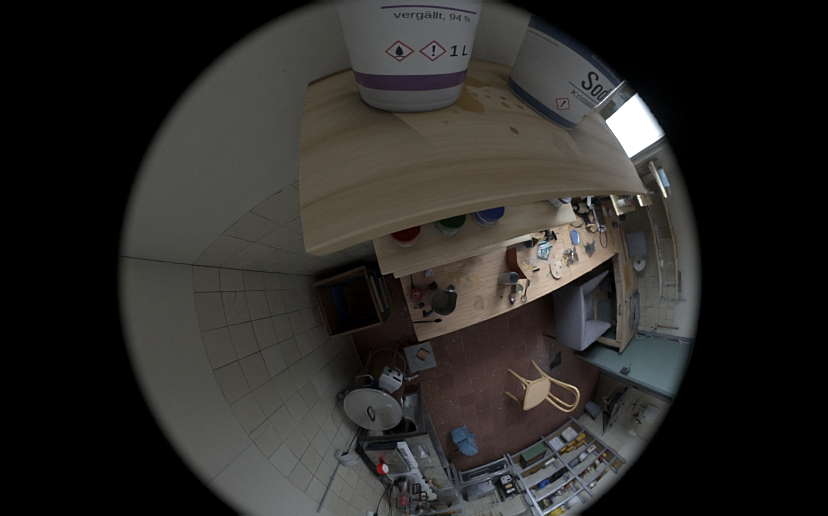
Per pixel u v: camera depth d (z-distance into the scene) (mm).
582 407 1676
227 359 396
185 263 279
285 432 484
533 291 929
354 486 581
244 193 251
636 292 936
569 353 1757
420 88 66
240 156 161
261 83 65
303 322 1057
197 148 72
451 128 90
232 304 518
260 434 348
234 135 115
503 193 88
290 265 888
